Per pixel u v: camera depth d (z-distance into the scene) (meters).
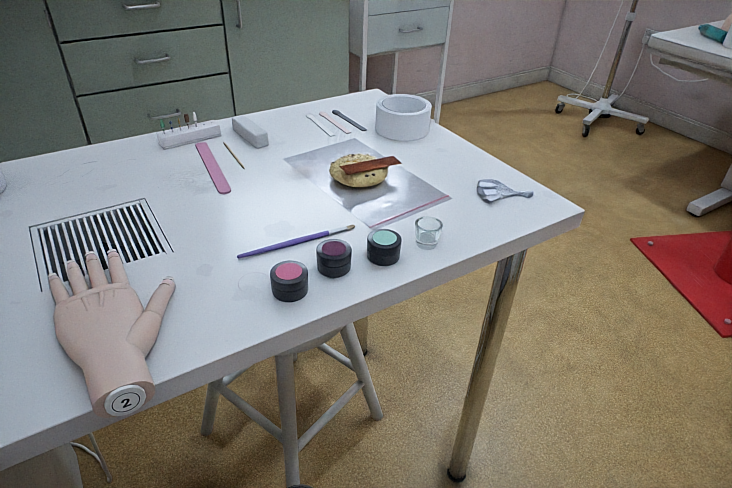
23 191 0.760
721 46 1.928
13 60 1.467
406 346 1.550
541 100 3.182
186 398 1.380
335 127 0.970
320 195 0.775
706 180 2.428
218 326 0.556
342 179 0.779
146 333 0.510
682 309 1.715
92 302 0.537
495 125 2.862
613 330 1.628
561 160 2.548
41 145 1.620
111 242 0.766
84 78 1.586
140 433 1.294
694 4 2.609
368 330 1.597
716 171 2.503
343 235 0.695
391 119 0.914
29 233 0.678
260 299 0.591
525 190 0.804
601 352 1.553
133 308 0.536
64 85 1.567
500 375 1.473
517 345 1.566
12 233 0.677
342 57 2.020
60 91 1.570
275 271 0.585
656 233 2.065
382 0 2.055
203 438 1.288
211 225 0.705
